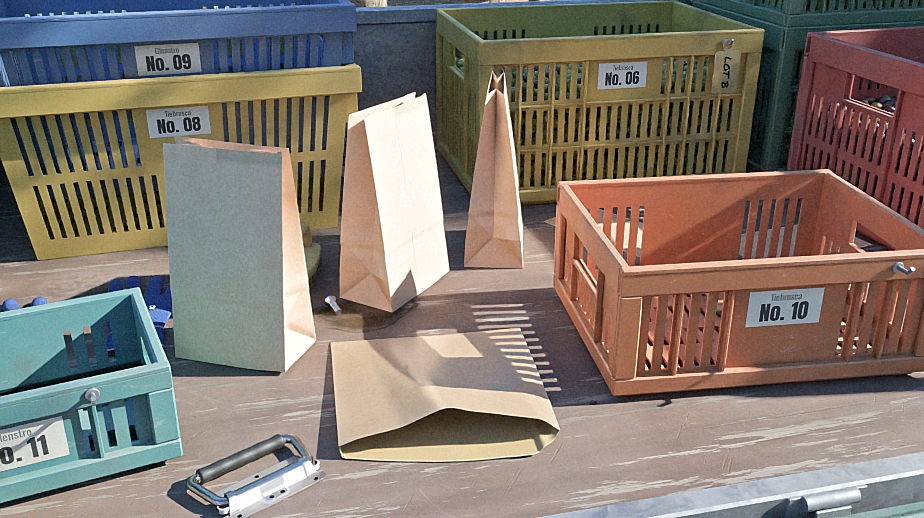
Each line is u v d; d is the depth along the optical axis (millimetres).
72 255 1446
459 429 1014
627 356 1040
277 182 1053
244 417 1038
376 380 1080
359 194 1250
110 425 995
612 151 1656
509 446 984
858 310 1062
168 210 1099
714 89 1626
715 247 1331
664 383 1063
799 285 1036
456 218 1603
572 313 1225
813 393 1086
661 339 1049
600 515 885
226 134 1437
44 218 1543
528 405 1015
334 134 1481
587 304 1181
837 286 1054
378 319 1253
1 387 1032
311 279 1348
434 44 1892
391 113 1229
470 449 980
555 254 1304
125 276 1381
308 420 1033
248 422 1029
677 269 1004
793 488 923
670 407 1058
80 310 1040
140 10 1629
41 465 897
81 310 1041
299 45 1402
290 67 1415
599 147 1646
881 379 1116
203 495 893
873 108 1473
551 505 899
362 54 1864
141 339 1037
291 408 1055
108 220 1436
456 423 1025
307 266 1319
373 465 957
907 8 1696
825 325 1074
